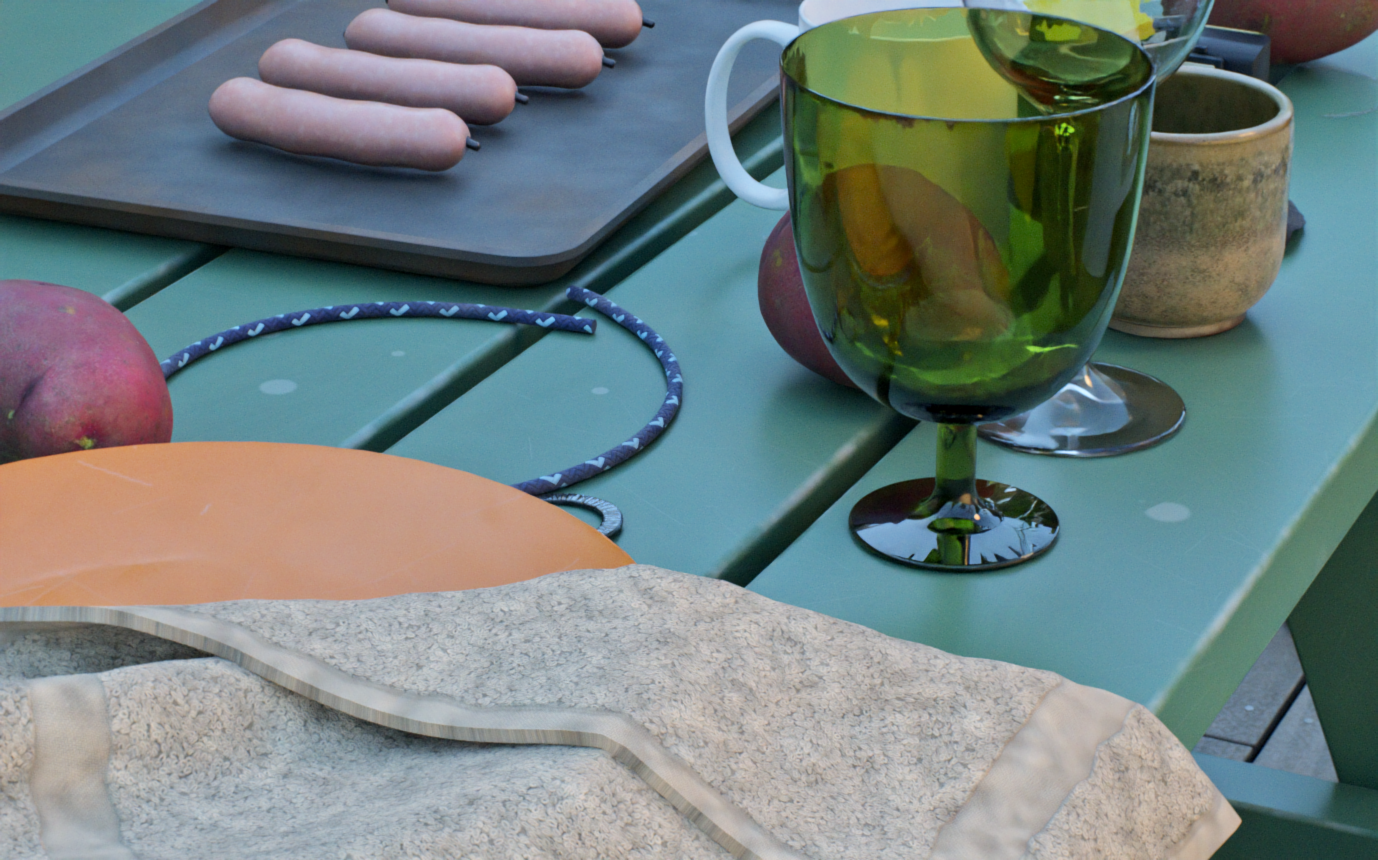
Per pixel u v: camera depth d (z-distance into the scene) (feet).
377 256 4.007
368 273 4.024
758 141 4.462
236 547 3.131
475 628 2.830
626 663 2.760
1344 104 4.610
